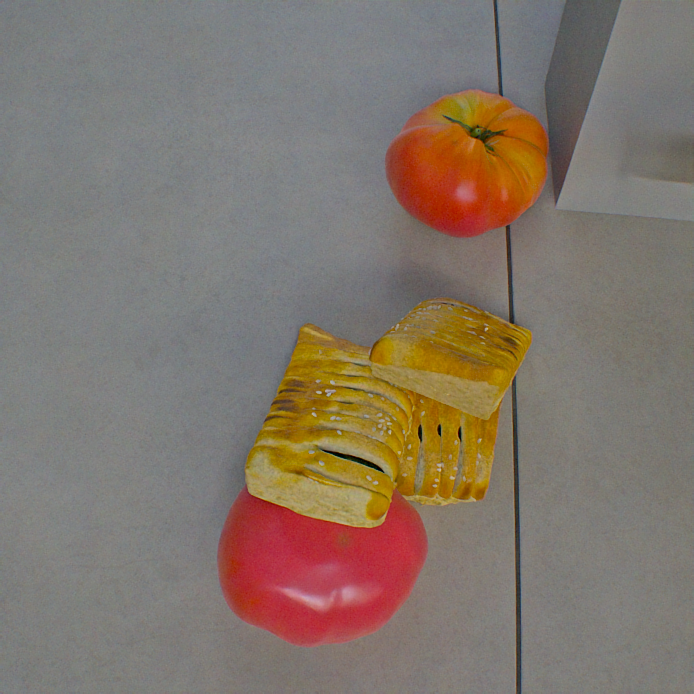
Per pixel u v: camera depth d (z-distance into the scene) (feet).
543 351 2.116
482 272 2.207
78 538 1.892
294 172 2.326
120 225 2.243
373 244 2.234
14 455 1.969
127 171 2.318
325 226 2.254
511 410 2.050
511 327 1.990
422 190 2.094
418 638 1.820
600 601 1.859
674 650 1.813
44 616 1.815
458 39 2.555
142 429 2.006
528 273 2.209
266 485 1.629
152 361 2.080
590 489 1.969
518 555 1.907
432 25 2.578
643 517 1.942
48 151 2.345
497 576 1.880
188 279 2.178
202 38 2.535
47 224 2.241
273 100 2.433
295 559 1.642
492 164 2.111
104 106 2.416
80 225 2.241
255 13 2.584
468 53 2.531
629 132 2.047
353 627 1.672
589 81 1.985
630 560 1.899
